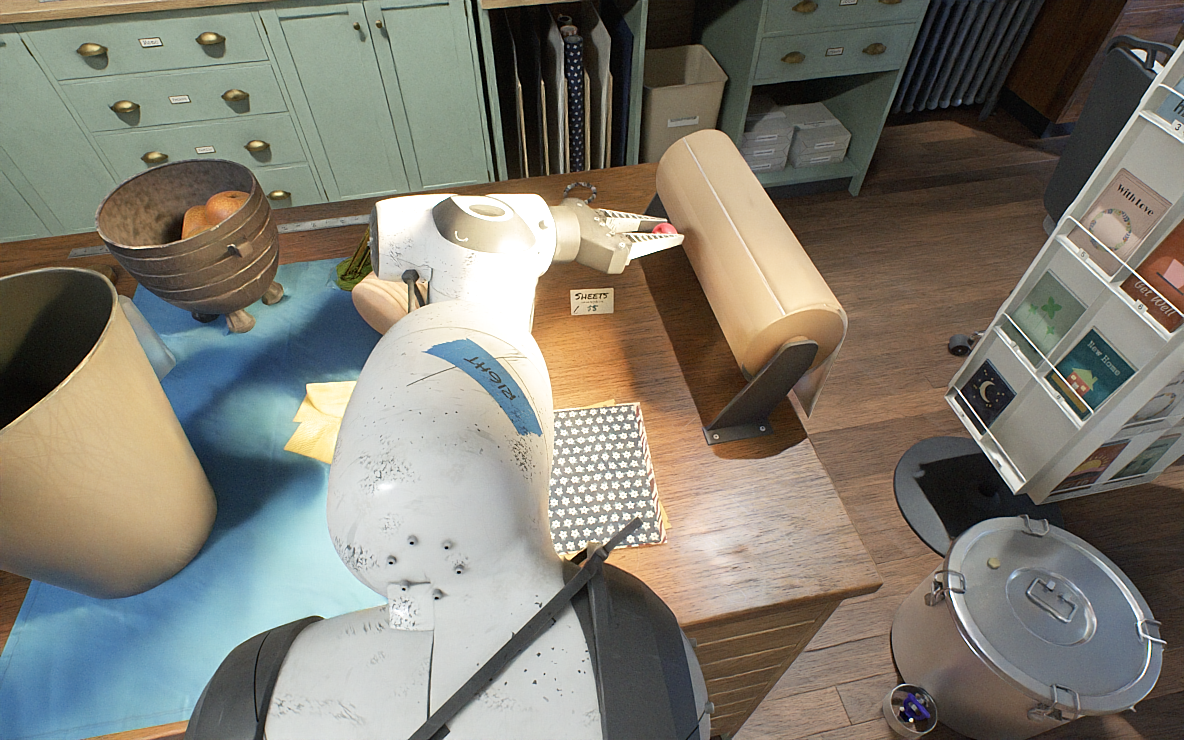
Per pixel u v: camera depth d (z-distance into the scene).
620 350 0.939
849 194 2.738
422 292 0.920
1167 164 1.023
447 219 0.549
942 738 1.417
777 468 0.807
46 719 0.631
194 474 0.718
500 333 0.342
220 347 0.952
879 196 2.725
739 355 0.775
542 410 0.320
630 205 1.169
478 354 0.311
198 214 0.917
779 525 0.757
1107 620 1.220
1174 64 0.964
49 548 0.586
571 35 2.137
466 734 0.234
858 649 1.540
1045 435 1.342
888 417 1.980
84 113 2.087
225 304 0.898
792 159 2.671
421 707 0.239
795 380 0.792
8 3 1.882
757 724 1.439
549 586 0.268
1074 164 1.673
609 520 0.758
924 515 1.743
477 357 0.308
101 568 0.644
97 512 0.598
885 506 1.784
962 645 1.248
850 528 0.753
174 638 0.680
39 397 0.685
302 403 0.880
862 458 1.886
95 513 0.597
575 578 0.259
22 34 1.895
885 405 2.010
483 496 0.257
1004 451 1.462
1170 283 1.032
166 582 0.720
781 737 1.422
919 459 1.859
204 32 1.980
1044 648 1.189
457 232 0.536
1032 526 1.342
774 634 0.834
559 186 1.211
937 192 2.738
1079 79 2.767
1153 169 1.045
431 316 0.345
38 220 2.324
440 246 0.544
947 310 2.279
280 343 0.956
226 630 0.685
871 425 1.962
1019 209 2.654
